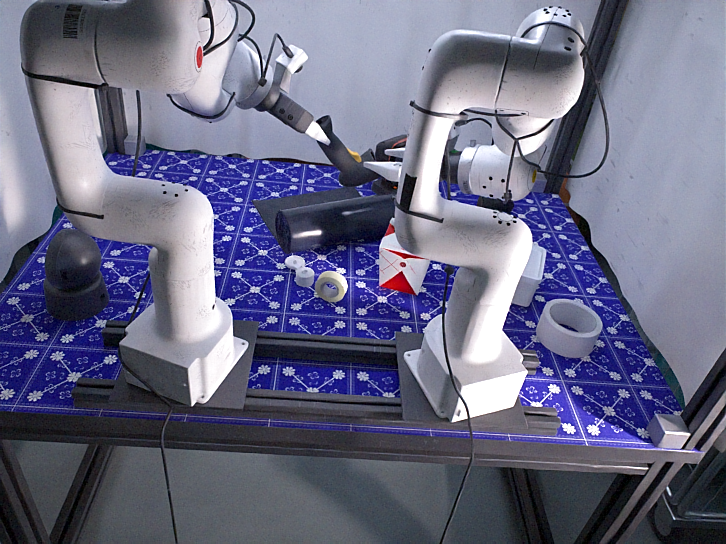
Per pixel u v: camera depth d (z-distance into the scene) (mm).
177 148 1442
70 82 568
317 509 1563
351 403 831
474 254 708
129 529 1465
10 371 842
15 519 967
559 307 1040
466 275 756
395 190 1359
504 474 1715
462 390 769
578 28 660
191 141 1447
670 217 1028
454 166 902
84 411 801
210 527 1491
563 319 1059
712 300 910
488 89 634
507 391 811
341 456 874
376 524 1547
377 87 1371
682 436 842
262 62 806
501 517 1603
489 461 886
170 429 815
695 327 946
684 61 1027
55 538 1207
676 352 990
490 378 780
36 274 1017
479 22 1291
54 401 808
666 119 1071
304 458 1685
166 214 669
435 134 667
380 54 1325
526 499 1401
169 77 559
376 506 1589
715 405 798
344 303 1045
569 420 882
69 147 625
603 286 1175
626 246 1179
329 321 1002
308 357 919
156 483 1572
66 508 1260
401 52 1313
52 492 1520
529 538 1354
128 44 542
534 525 1348
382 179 1366
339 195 1350
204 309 765
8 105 963
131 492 1544
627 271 1158
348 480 1643
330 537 1505
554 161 1423
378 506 1589
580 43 653
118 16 543
